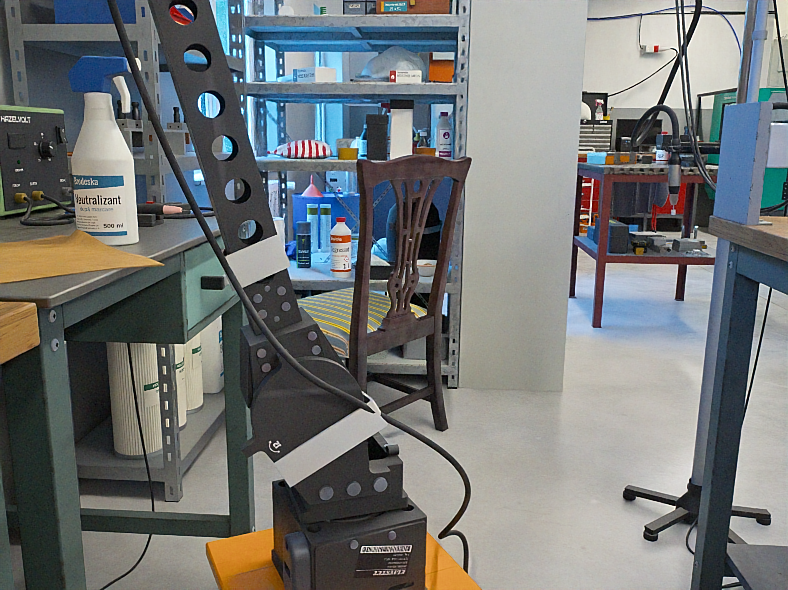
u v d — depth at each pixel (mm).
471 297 2833
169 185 2892
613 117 8321
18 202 1257
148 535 1819
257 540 588
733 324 1311
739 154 1228
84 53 2106
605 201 3732
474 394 2847
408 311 2312
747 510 1902
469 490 518
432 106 7249
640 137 1917
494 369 2889
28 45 1883
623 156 4146
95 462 1998
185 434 2192
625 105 8284
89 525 1573
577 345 3540
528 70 2636
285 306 467
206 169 435
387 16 2622
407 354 2945
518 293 2816
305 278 2875
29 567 755
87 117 942
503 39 2620
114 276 788
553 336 2842
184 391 2233
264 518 1906
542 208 2739
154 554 1737
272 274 479
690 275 5417
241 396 1466
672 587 1629
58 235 1059
